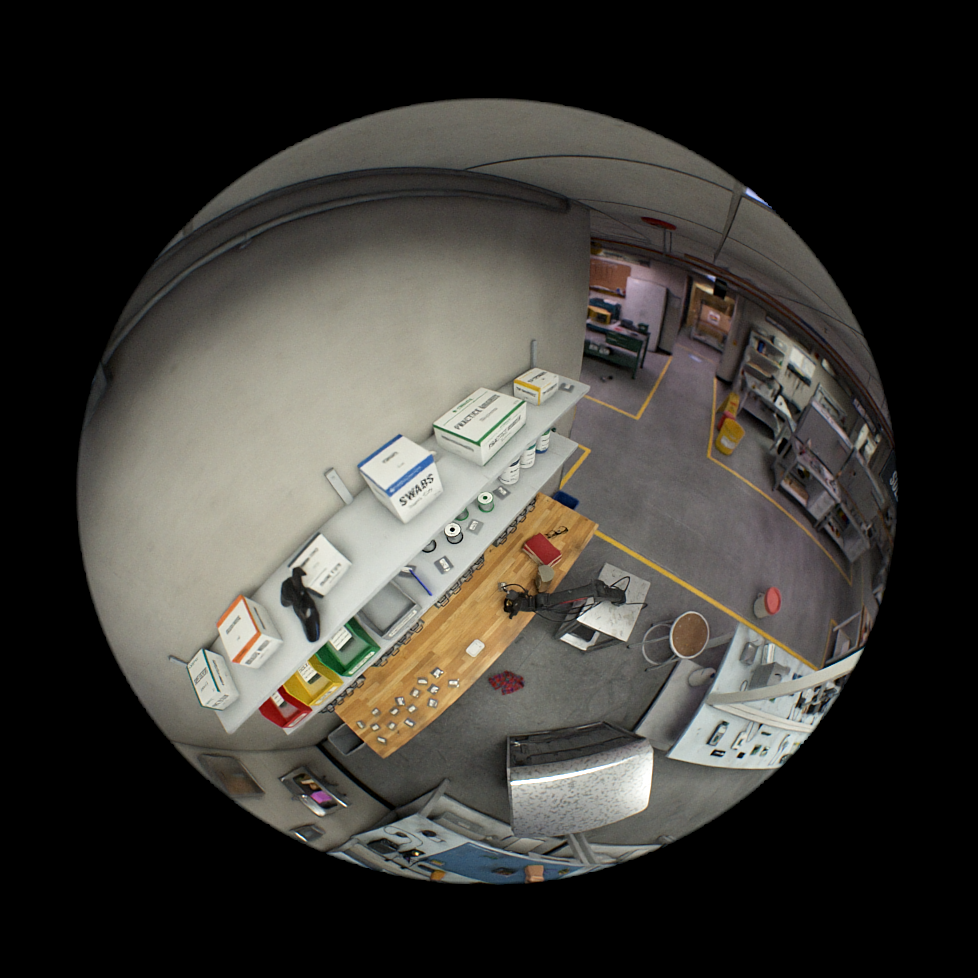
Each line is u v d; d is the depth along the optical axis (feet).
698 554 7.516
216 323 0.716
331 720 4.094
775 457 9.986
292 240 0.731
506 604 4.427
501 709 5.439
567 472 10.114
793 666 2.050
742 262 1.583
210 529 1.246
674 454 10.408
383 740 2.918
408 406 2.354
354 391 1.842
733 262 2.003
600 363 15.629
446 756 4.506
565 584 7.540
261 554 1.732
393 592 2.818
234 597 1.563
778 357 9.561
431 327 2.039
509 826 2.315
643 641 5.565
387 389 2.076
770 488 8.736
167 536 0.885
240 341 0.935
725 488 9.056
